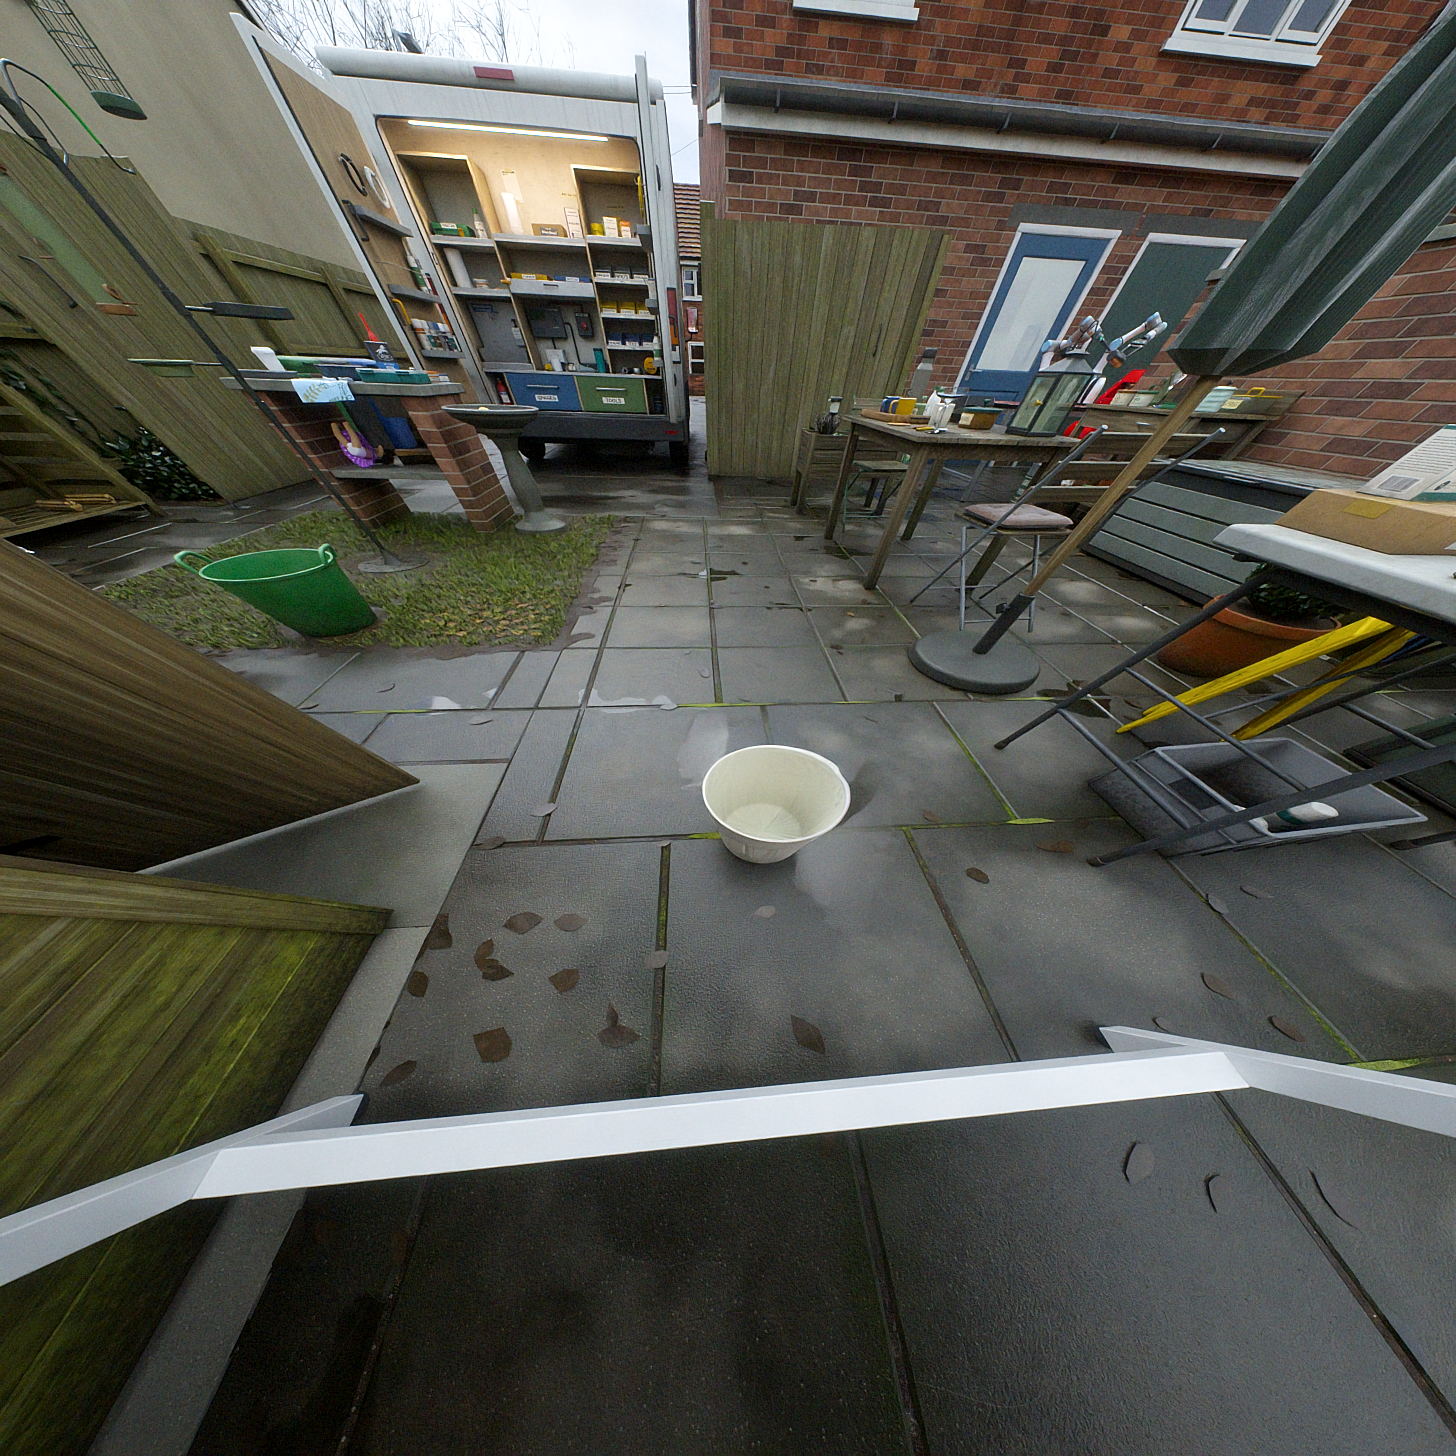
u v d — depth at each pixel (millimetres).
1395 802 800
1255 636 1291
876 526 2868
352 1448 387
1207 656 1417
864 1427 403
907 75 4118
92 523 2376
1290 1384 428
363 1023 631
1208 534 1915
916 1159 543
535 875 827
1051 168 3187
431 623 1560
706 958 720
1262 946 768
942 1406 412
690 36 6559
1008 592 2040
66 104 1036
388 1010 645
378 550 2193
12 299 1819
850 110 2819
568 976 690
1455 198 542
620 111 2314
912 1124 568
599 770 1048
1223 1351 441
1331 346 1882
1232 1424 410
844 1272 473
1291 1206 525
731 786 834
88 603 470
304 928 578
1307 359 1958
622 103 2293
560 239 2751
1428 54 483
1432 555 491
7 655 471
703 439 6281
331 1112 512
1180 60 4134
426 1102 569
